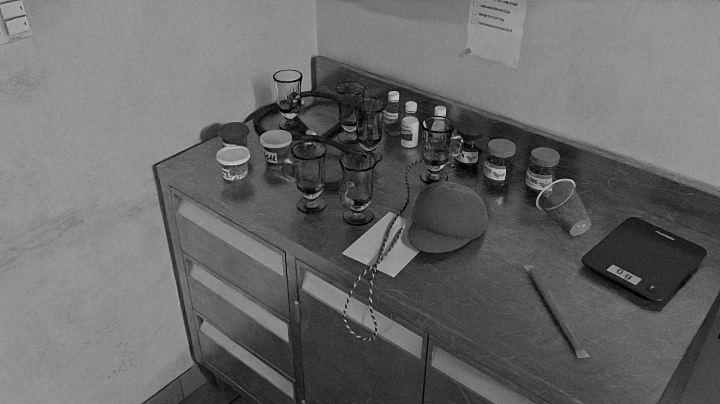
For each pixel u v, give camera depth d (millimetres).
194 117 1703
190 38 1602
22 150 1375
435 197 1355
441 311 1208
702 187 1370
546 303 1227
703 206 1378
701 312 1209
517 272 1299
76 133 1458
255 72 1813
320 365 1532
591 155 1495
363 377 1432
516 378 1115
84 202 1539
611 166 1474
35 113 1368
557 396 1070
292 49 1893
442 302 1228
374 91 1845
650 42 1342
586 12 1400
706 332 1441
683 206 1406
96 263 1631
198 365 2080
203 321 1885
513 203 1495
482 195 1521
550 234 1400
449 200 1342
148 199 1684
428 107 1743
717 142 1342
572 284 1270
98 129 1497
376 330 1293
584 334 1162
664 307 1219
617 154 1496
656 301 1214
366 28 1816
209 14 1620
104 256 1642
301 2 1852
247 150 1564
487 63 1613
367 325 1341
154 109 1597
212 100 1729
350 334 1391
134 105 1548
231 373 1886
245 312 1666
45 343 1600
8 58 1284
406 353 1290
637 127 1438
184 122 1684
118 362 1813
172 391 2028
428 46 1706
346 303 1300
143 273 1764
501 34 1551
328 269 1337
